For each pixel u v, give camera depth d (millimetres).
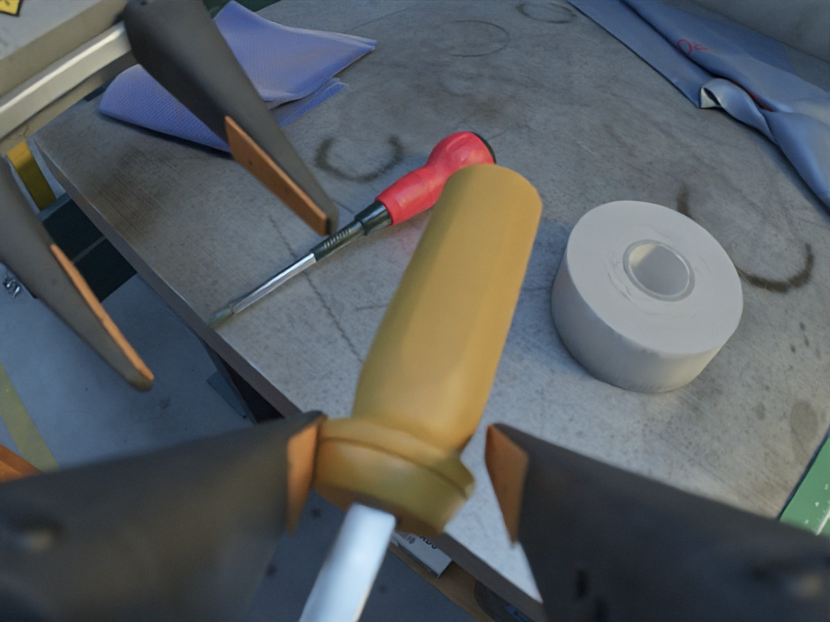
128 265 639
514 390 250
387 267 294
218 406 1181
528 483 82
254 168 136
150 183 342
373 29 465
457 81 406
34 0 127
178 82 138
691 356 218
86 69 142
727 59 412
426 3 503
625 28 479
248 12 469
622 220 262
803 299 279
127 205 330
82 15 130
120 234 315
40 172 485
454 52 436
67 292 106
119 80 387
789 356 256
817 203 333
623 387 248
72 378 1218
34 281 105
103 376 1223
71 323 105
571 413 243
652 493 55
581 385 251
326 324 273
